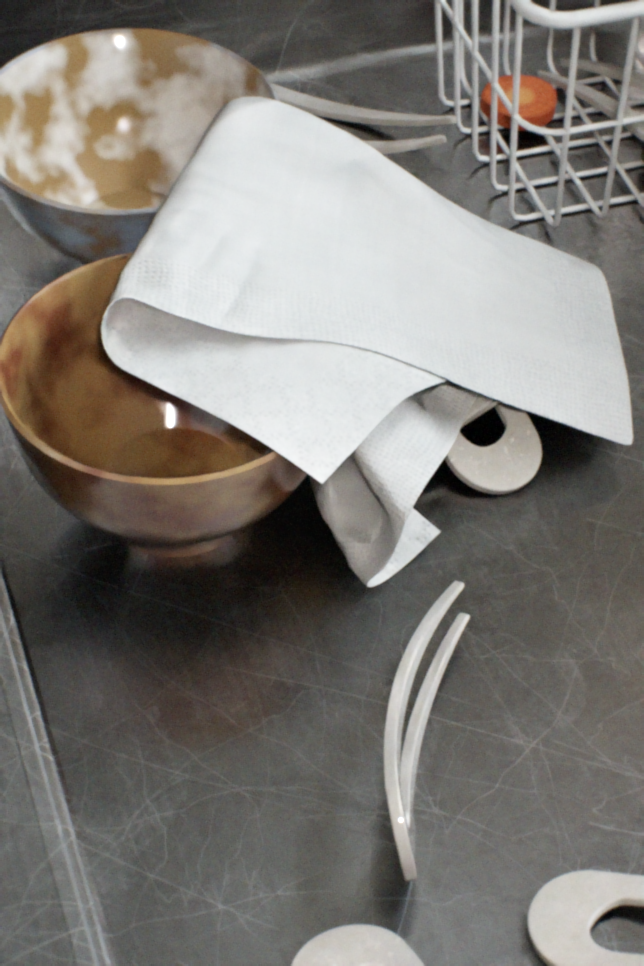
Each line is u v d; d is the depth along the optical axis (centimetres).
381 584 68.5
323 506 69.6
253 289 67.7
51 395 69.7
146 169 81.6
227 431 71.4
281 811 62.0
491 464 71.5
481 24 90.3
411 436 67.8
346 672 65.8
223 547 69.5
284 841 61.3
